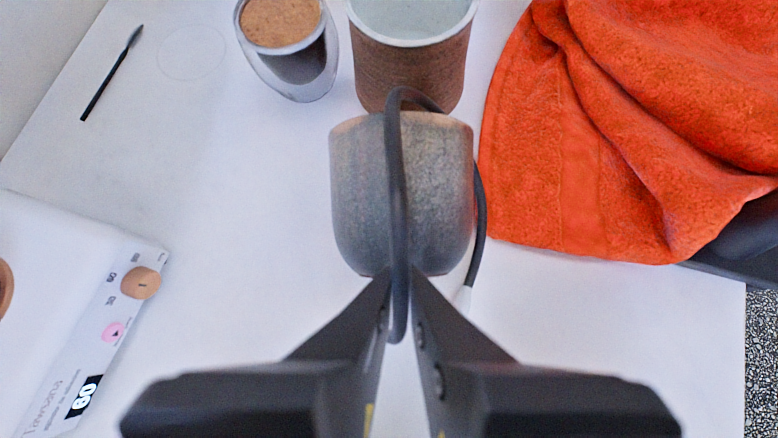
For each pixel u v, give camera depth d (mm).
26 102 262
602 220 217
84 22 285
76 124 261
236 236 235
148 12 290
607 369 208
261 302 222
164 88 269
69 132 259
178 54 278
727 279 222
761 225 187
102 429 203
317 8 210
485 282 224
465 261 228
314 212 239
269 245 233
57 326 171
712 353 210
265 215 239
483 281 224
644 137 211
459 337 79
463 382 58
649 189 205
